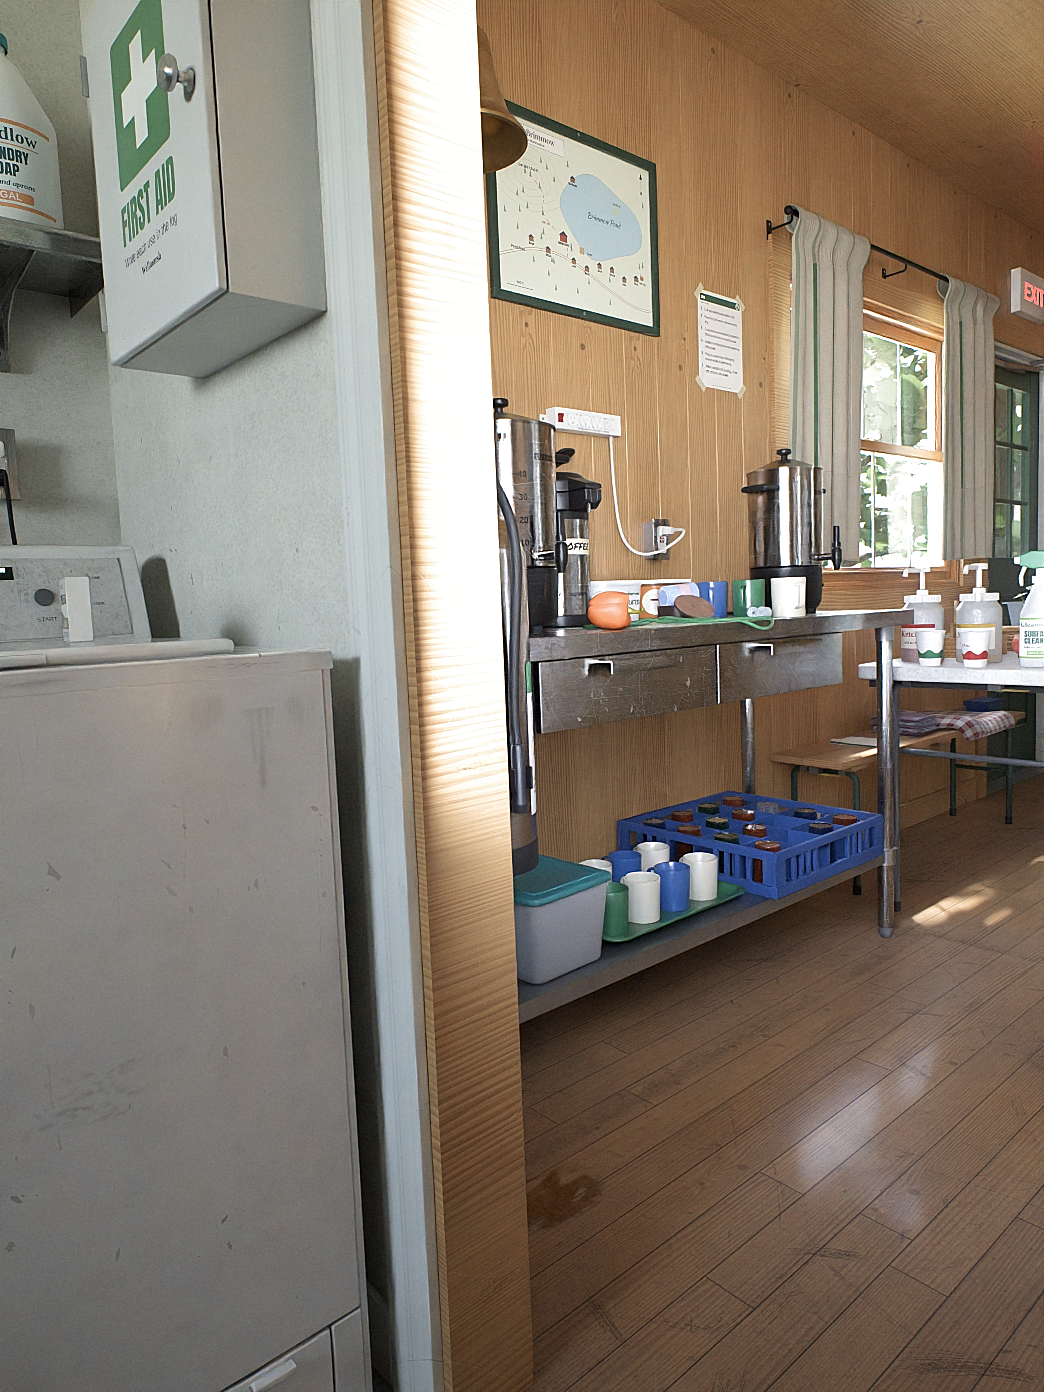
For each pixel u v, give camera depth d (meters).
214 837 0.907
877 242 3.318
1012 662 2.496
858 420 3.116
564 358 2.329
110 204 1.163
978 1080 1.759
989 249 3.933
